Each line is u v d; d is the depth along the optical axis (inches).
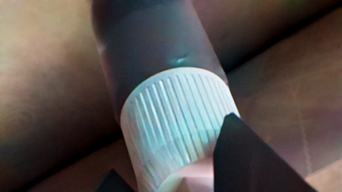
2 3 4.45
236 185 2.00
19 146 5.75
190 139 3.16
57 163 6.12
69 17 4.68
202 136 3.15
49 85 5.20
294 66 5.00
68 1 4.57
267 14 5.21
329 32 5.02
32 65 4.98
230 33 5.27
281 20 5.32
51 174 6.24
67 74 5.15
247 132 2.54
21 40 4.75
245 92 5.15
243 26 5.25
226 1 4.97
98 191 3.10
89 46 4.96
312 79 4.80
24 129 5.58
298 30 5.33
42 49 4.87
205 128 3.20
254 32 5.34
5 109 5.31
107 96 5.50
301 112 4.64
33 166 6.06
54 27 4.72
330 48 4.90
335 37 4.94
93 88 5.37
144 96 3.50
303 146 4.42
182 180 3.22
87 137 5.90
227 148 2.48
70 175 5.83
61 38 4.83
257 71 5.23
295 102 4.74
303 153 4.38
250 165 2.12
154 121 3.34
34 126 5.58
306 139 4.45
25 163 5.99
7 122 5.45
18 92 5.18
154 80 3.52
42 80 5.14
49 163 6.08
